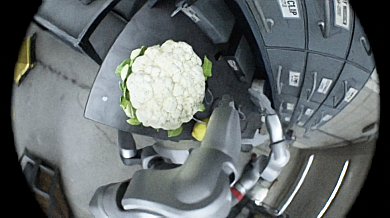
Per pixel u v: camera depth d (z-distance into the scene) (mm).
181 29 269
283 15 95
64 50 409
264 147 1164
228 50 401
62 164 484
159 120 173
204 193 60
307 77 173
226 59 414
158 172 89
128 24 178
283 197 2698
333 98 139
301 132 1525
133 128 251
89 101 167
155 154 474
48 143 366
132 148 453
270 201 3671
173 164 426
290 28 108
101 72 173
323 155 1354
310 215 527
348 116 300
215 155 92
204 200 58
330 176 674
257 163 340
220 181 70
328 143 1041
